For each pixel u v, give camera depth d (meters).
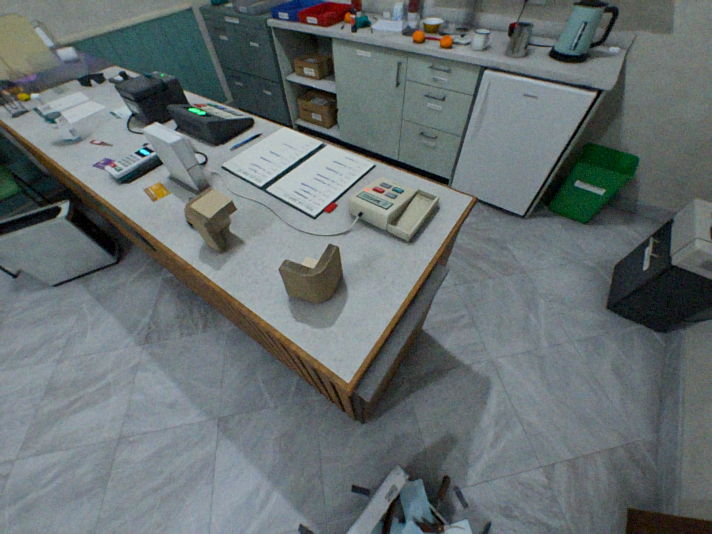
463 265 1.773
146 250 1.591
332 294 0.628
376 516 0.815
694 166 1.652
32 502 1.138
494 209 2.061
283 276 0.564
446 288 1.677
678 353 1.319
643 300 1.391
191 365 1.458
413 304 0.640
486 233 1.925
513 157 1.723
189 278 1.145
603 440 1.197
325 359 0.542
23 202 2.090
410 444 1.217
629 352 1.413
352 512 1.090
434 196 0.766
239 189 0.862
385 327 0.576
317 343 0.561
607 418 1.245
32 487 1.169
